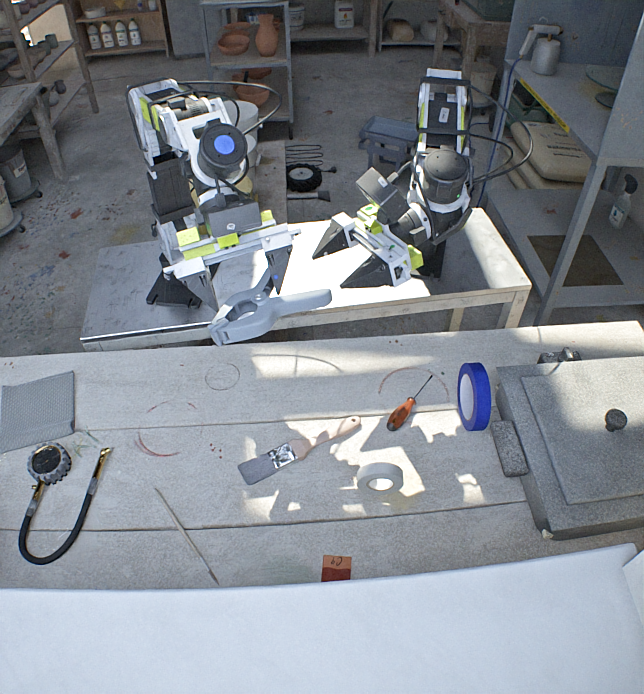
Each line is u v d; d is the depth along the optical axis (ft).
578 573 1.518
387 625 1.432
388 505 2.665
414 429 2.980
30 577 2.354
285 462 2.780
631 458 2.487
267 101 11.812
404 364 3.308
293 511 2.642
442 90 13.900
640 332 3.504
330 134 11.884
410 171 10.722
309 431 2.972
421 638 1.405
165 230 3.474
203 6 9.378
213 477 2.769
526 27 6.847
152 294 3.814
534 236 7.885
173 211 3.381
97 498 2.665
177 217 3.424
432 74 2.945
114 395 3.133
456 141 2.686
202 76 14.720
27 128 10.434
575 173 8.864
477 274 4.020
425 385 3.195
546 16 6.731
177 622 1.429
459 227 2.511
